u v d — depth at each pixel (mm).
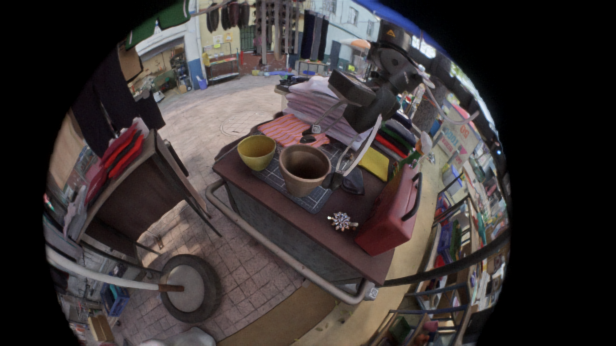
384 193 343
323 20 359
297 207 360
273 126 479
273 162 421
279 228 467
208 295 765
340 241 324
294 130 482
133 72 175
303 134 308
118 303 519
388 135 444
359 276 350
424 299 692
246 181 391
